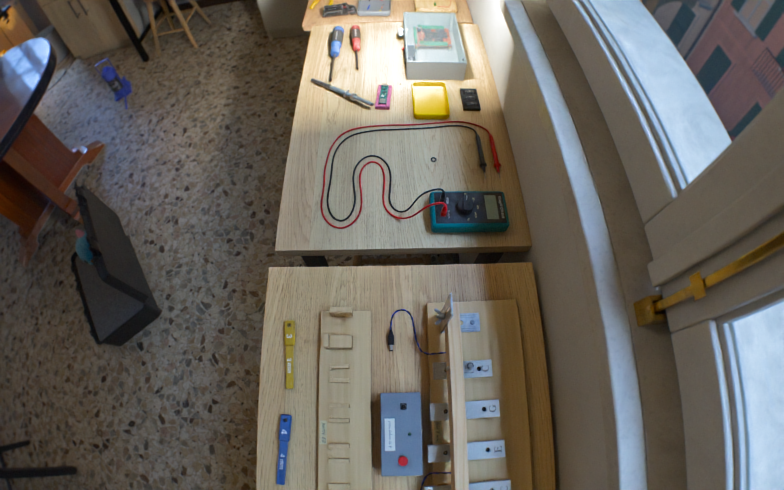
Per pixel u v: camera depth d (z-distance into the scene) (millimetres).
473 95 811
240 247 1521
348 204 701
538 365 554
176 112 1876
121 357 1314
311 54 892
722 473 212
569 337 508
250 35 2154
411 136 768
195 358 1324
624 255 393
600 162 449
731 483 201
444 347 556
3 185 1226
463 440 438
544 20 587
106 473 1104
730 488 199
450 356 484
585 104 494
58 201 1432
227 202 1615
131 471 1120
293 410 531
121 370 1291
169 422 1215
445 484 464
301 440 512
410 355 566
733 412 225
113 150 1782
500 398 522
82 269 1342
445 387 531
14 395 1196
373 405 535
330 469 486
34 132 1316
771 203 185
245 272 1474
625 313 365
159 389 1267
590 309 390
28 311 1380
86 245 1222
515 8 601
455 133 772
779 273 186
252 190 1639
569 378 499
